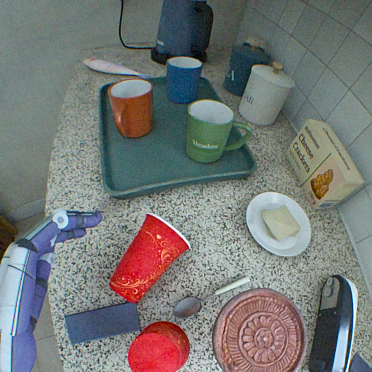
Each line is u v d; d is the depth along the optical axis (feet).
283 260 1.177
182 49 1.138
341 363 0.930
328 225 1.345
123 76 1.108
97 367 0.802
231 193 1.161
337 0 0.492
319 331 1.096
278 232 1.102
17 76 0.848
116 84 0.722
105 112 0.970
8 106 1.085
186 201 1.069
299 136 1.168
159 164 1.034
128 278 0.753
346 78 0.849
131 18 0.930
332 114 1.099
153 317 0.922
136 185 0.974
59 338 0.765
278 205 1.223
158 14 0.989
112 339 0.847
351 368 1.162
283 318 0.777
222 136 0.930
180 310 0.956
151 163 1.021
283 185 1.293
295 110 1.384
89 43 1.004
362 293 1.332
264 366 0.725
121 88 0.770
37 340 2.872
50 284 0.787
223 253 1.078
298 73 1.145
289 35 0.971
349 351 0.969
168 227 0.765
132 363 0.548
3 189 2.133
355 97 0.879
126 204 0.968
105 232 0.913
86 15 0.681
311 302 1.184
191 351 0.945
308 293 1.189
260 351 0.726
